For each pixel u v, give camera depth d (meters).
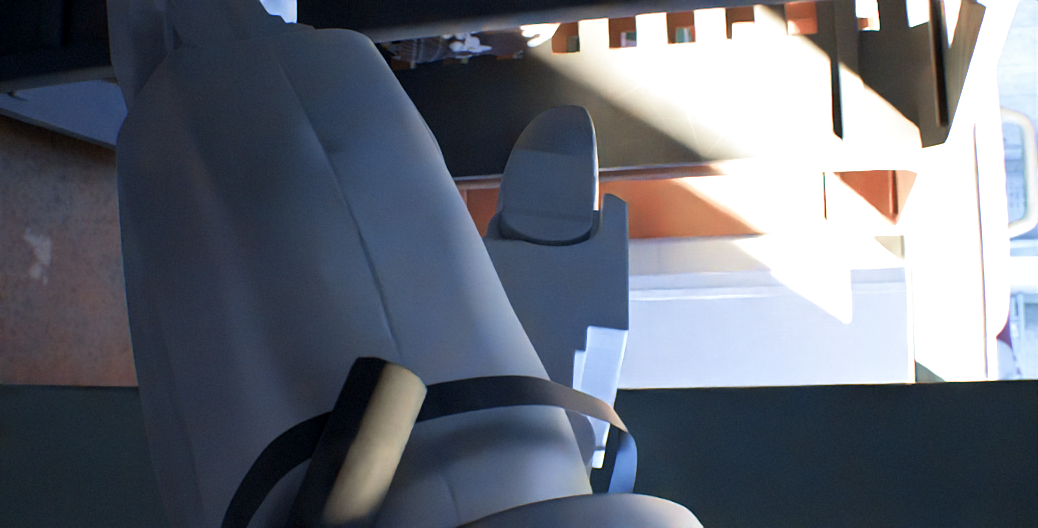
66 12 0.435
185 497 0.132
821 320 1.282
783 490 0.276
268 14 0.158
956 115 0.493
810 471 0.274
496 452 0.111
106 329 0.699
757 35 0.599
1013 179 3.785
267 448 0.103
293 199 0.121
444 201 0.128
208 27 0.152
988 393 0.264
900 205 0.791
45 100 0.498
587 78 0.625
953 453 0.265
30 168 0.633
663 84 0.612
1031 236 3.712
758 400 0.280
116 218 0.714
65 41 0.435
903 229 0.867
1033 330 9.828
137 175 0.136
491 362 0.118
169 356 0.122
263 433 0.109
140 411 0.333
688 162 0.604
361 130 0.132
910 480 0.267
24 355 0.622
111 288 0.706
